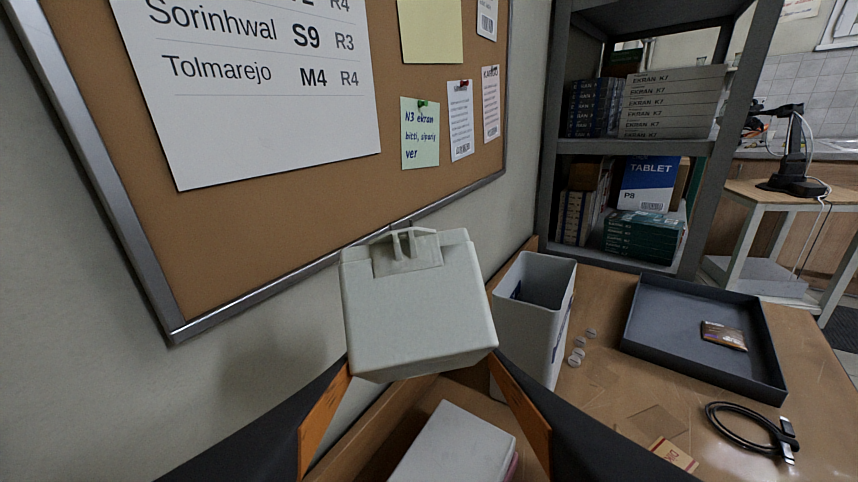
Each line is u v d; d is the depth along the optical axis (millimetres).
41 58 160
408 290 156
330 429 411
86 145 178
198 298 243
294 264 307
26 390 189
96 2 175
